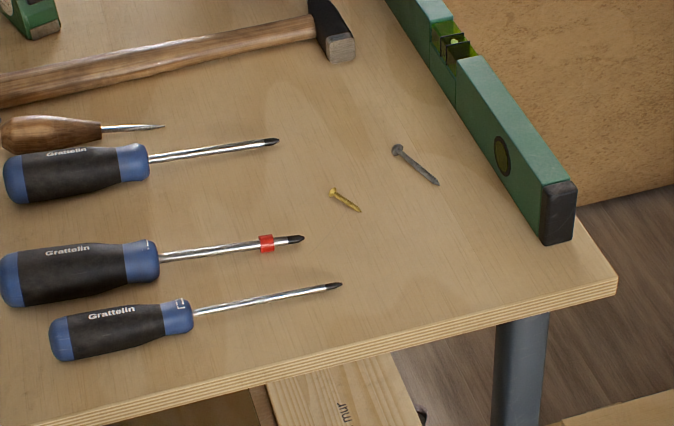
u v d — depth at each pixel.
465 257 0.751
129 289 0.745
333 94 0.904
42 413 0.668
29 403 0.675
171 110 0.899
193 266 0.759
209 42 0.935
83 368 0.694
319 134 0.864
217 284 0.744
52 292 0.723
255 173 0.832
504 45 1.755
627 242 1.986
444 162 0.830
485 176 0.815
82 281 0.725
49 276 0.718
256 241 0.758
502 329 0.802
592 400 1.722
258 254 0.764
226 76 0.932
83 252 0.728
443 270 0.743
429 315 0.712
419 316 0.712
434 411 1.723
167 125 0.884
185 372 0.687
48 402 0.675
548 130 1.895
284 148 0.853
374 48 0.952
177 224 0.793
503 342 0.807
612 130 1.937
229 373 0.685
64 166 0.801
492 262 0.746
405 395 1.420
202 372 0.686
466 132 0.856
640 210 2.049
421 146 0.846
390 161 0.834
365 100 0.895
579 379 1.755
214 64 0.947
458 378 1.770
